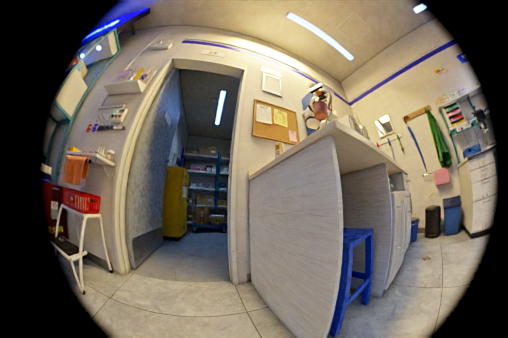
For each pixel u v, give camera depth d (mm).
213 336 234
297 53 1785
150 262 696
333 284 231
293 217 428
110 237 389
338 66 1926
